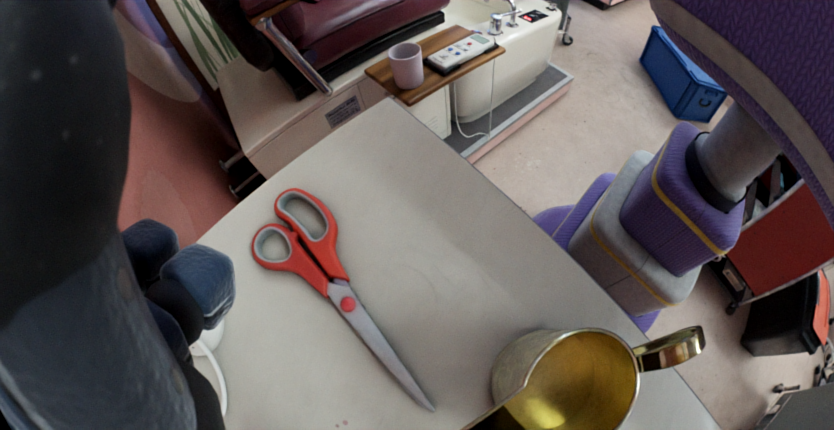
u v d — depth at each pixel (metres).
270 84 0.774
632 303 0.488
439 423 0.162
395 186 0.251
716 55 0.121
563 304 0.191
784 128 0.091
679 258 0.362
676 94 1.256
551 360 0.163
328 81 0.722
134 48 0.465
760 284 0.576
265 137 0.666
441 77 0.665
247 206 0.259
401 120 0.285
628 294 0.483
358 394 0.176
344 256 0.226
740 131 0.206
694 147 0.301
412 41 0.782
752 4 0.065
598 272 0.531
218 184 0.743
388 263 0.220
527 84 1.317
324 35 0.602
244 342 0.197
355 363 0.187
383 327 0.198
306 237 0.225
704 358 0.726
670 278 0.391
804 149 0.077
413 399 0.172
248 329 0.203
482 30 0.954
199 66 0.951
